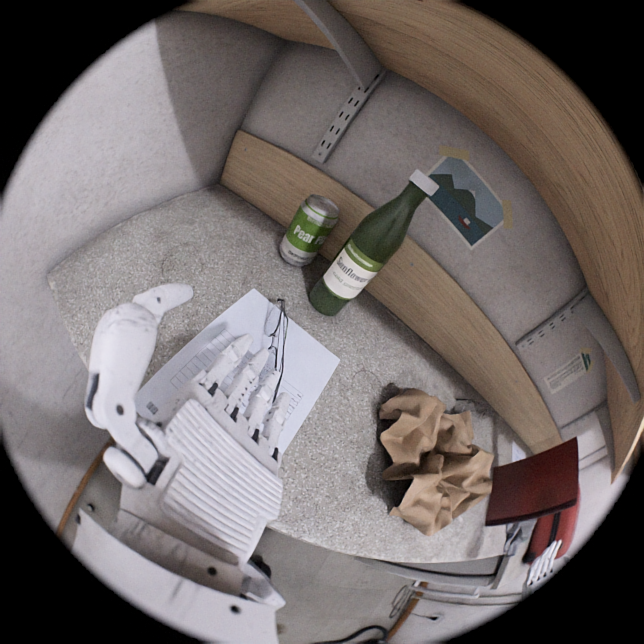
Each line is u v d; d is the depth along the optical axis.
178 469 0.060
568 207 0.130
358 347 0.374
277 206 0.432
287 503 0.196
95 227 0.214
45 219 0.099
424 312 0.438
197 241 0.329
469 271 0.359
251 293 0.329
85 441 0.383
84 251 0.203
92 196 0.171
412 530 0.222
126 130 0.144
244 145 0.364
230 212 0.406
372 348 0.388
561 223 0.190
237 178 0.422
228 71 0.187
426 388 0.401
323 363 0.324
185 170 0.327
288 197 0.410
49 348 0.192
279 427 0.159
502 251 0.305
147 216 0.300
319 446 0.254
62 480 0.206
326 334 0.356
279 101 0.290
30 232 0.078
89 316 0.180
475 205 0.285
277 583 0.525
